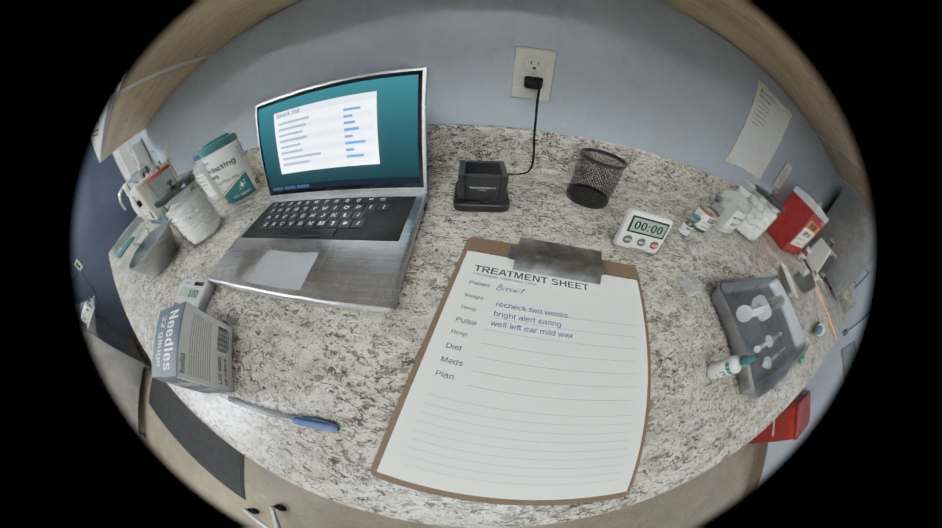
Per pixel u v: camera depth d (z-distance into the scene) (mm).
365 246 255
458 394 152
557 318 206
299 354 165
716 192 388
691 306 210
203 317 126
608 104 313
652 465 79
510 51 259
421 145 295
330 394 142
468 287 232
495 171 341
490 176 293
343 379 155
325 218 292
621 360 169
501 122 382
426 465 102
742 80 137
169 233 216
